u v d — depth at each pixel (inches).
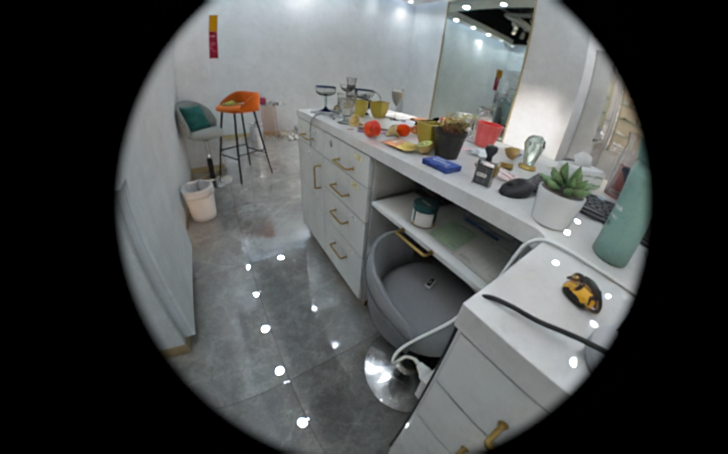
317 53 160.02
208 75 85.29
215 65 127.82
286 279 53.66
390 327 22.66
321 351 39.96
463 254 26.16
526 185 20.51
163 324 30.21
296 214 78.42
